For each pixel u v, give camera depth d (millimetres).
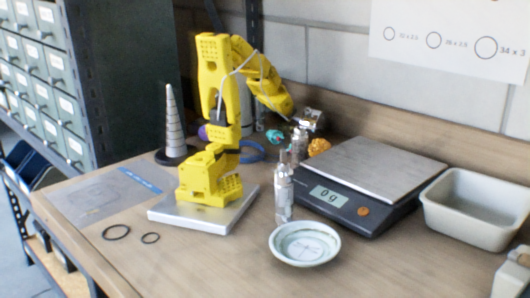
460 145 789
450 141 800
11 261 2038
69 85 904
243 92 951
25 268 1991
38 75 1043
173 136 869
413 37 821
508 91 732
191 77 1425
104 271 588
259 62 761
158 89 1001
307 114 920
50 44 931
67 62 872
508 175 742
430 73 820
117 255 618
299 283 558
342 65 964
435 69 811
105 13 872
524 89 711
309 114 920
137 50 940
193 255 614
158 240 648
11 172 1735
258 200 743
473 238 608
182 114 1065
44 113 1121
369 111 912
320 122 942
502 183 674
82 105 859
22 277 1936
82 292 1657
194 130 1221
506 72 721
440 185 685
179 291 551
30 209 1592
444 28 774
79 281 1712
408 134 860
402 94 877
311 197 707
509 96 735
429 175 722
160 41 971
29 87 1133
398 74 870
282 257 569
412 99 864
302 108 1053
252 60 739
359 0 886
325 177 743
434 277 563
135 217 705
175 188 755
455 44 768
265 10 1087
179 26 1388
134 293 549
